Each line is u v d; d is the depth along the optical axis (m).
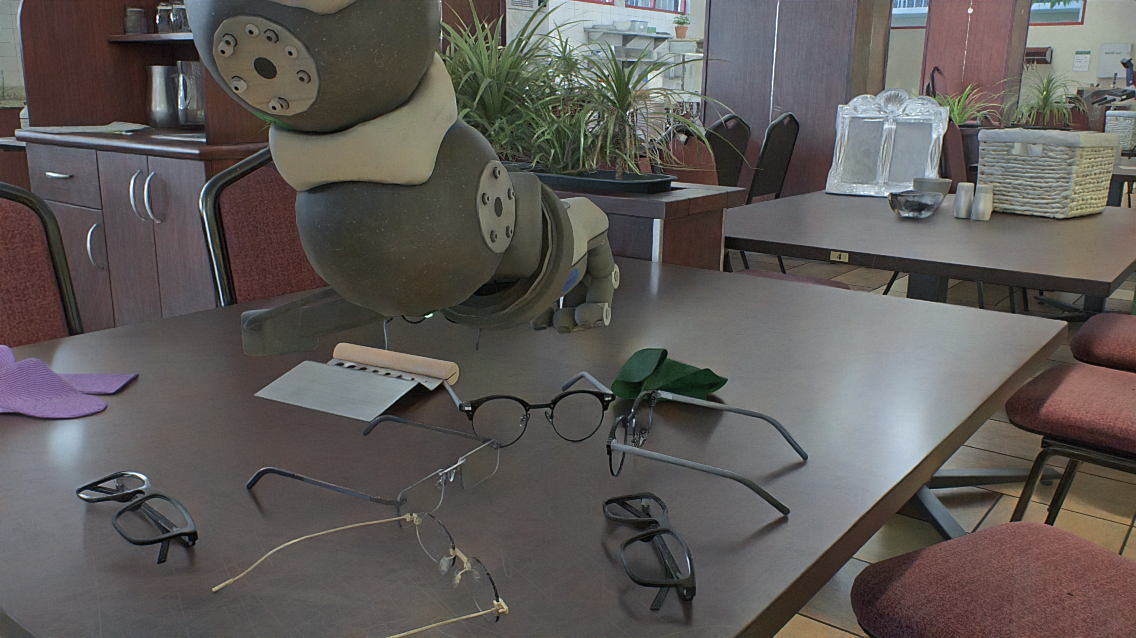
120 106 3.137
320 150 0.267
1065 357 3.858
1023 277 1.662
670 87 14.025
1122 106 14.343
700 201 1.789
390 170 0.267
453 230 0.282
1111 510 2.450
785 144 4.977
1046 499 2.510
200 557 0.624
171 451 0.801
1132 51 14.484
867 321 1.286
